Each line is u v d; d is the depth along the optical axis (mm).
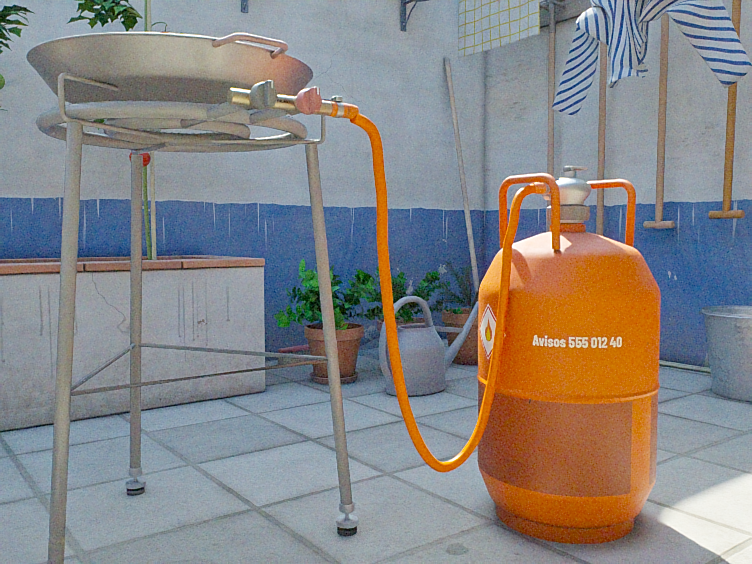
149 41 875
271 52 950
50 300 1788
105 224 2325
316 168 1101
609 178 2815
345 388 2226
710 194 2484
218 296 2064
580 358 1054
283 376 2416
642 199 2700
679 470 1448
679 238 2585
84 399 1850
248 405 2007
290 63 992
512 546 1098
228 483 1378
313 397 2104
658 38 2620
